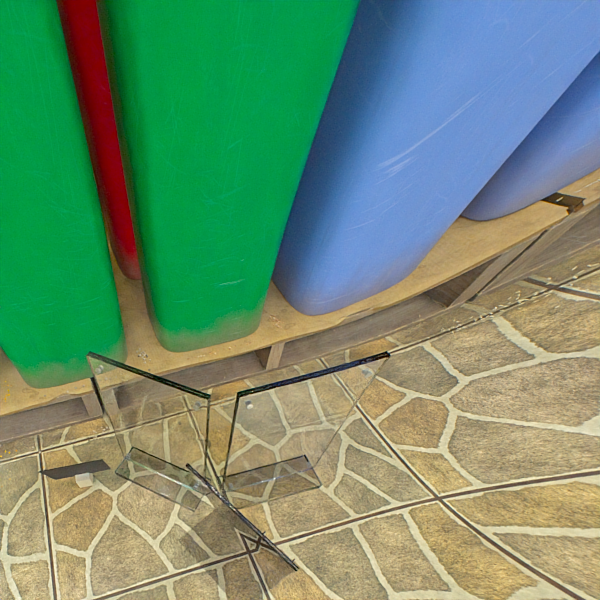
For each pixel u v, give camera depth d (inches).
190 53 20.73
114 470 33.64
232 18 20.75
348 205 28.90
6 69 19.65
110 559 29.07
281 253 36.04
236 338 34.40
